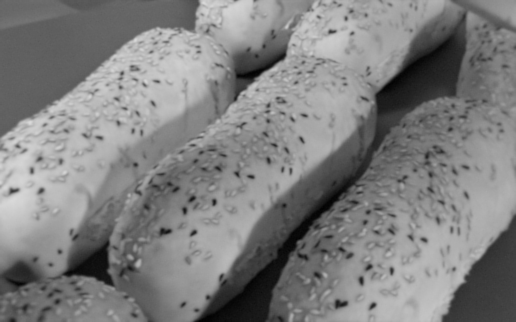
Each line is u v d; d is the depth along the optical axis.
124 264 0.276
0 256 0.295
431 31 0.442
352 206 0.276
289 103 0.327
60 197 0.293
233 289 0.291
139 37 0.378
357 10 0.397
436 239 0.271
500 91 0.359
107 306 0.243
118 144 0.316
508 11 0.209
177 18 0.500
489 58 0.369
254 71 0.447
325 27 0.395
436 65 0.458
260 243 0.293
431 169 0.293
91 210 0.302
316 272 0.254
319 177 0.325
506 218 0.312
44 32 0.481
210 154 0.293
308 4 0.455
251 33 0.421
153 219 0.276
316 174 0.322
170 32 0.374
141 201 0.282
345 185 0.367
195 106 0.352
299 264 0.261
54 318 0.230
